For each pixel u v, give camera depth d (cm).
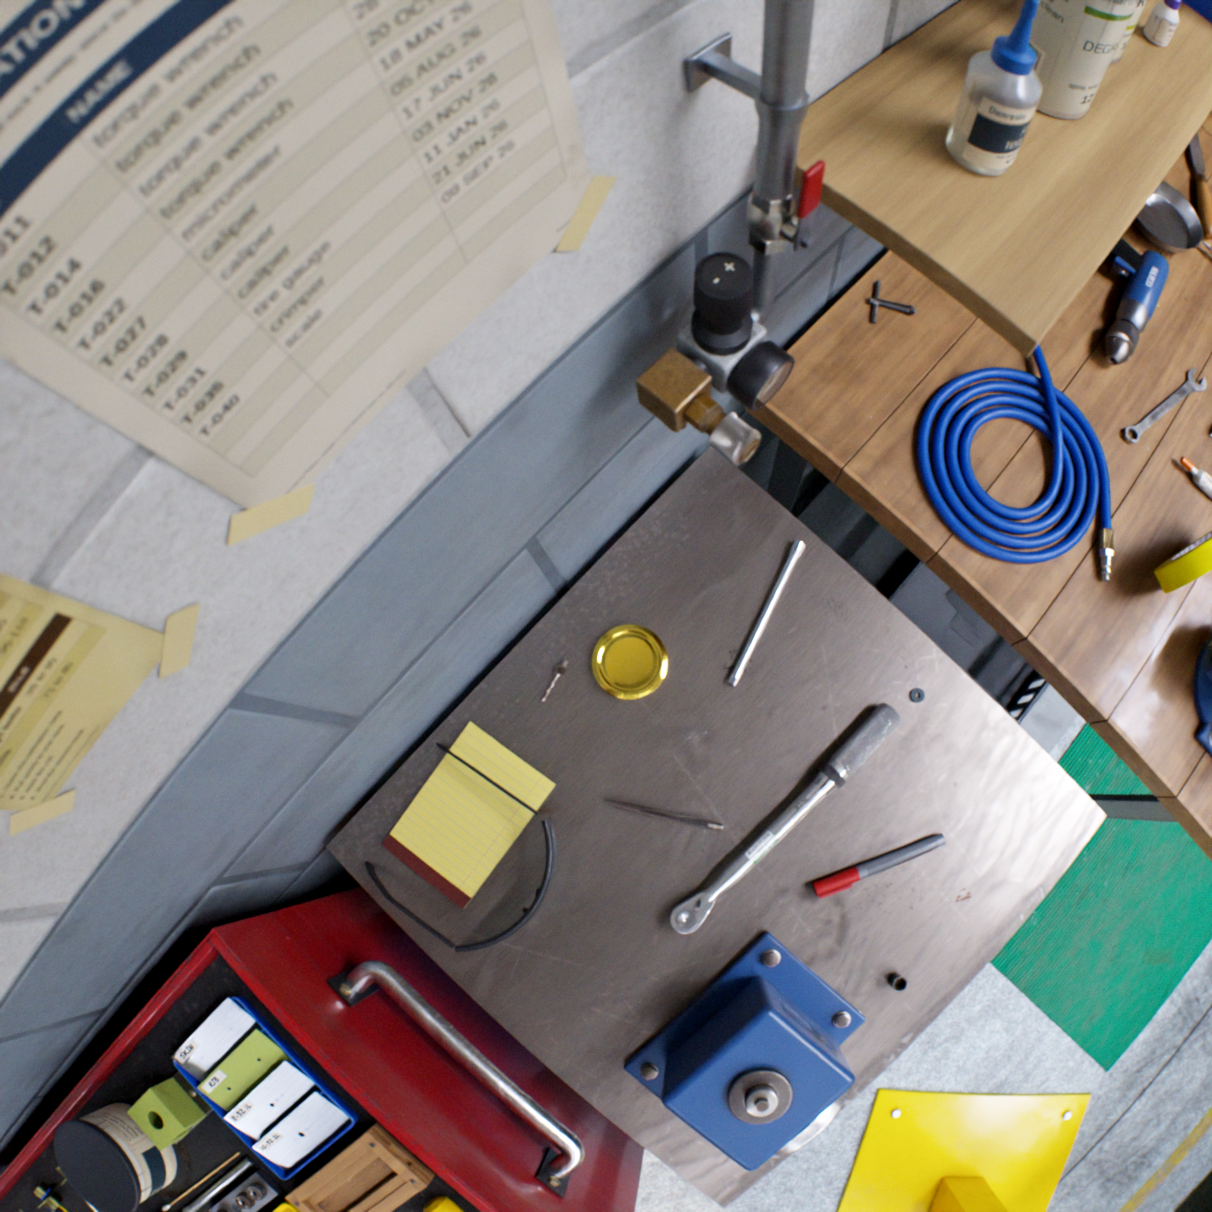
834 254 71.6
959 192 42.5
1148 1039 138.3
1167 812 78.2
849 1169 141.6
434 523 51.6
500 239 34.6
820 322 78.9
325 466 37.5
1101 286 76.8
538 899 72.5
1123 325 72.1
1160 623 70.0
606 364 53.7
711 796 76.9
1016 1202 133.5
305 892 91.1
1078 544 72.4
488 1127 66.2
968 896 72.5
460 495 51.6
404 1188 55.3
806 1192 141.6
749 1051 60.4
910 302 78.5
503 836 77.5
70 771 36.1
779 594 78.9
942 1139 139.5
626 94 32.6
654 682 78.3
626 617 80.7
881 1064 70.3
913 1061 145.0
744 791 76.7
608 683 78.7
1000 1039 143.6
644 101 33.9
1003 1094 140.4
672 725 78.5
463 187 30.0
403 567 52.6
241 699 47.6
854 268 79.4
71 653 30.8
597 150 34.6
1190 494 71.8
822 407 77.3
